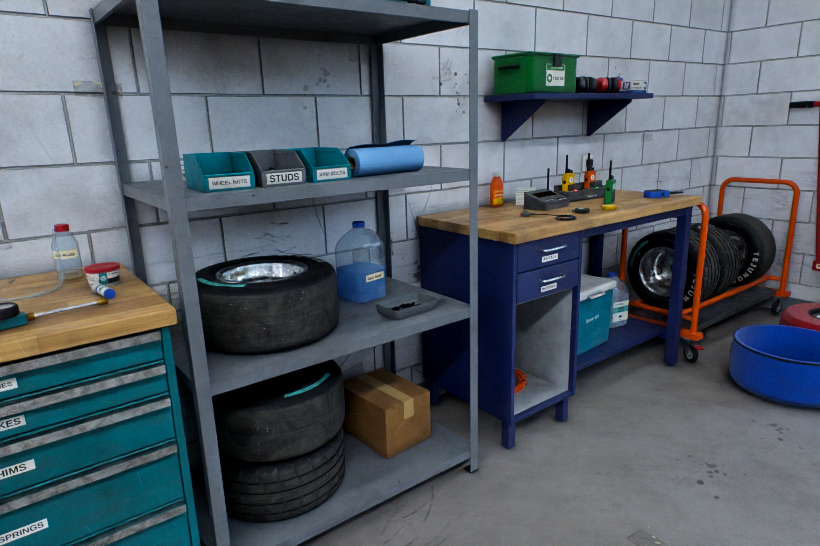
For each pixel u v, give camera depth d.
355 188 1.611
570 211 2.469
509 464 2.201
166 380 1.340
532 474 2.136
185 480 1.415
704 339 3.365
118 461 1.297
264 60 1.951
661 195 2.795
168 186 1.303
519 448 2.306
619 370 2.986
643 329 3.000
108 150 1.718
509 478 2.116
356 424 2.200
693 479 2.085
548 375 2.564
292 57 2.009
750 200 3.850
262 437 1.670
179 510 1.396
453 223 2.280
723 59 3.816
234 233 2.001
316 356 1.638
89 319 1.238
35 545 1.238
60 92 1.626
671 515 1.903
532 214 2.372
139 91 1.742
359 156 1.676
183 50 1.791
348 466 2.048
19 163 1.594
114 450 1.298
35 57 1.572
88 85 1.657
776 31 3.563
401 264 2.482
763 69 3.654
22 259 1.640
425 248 2.482
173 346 1.717
